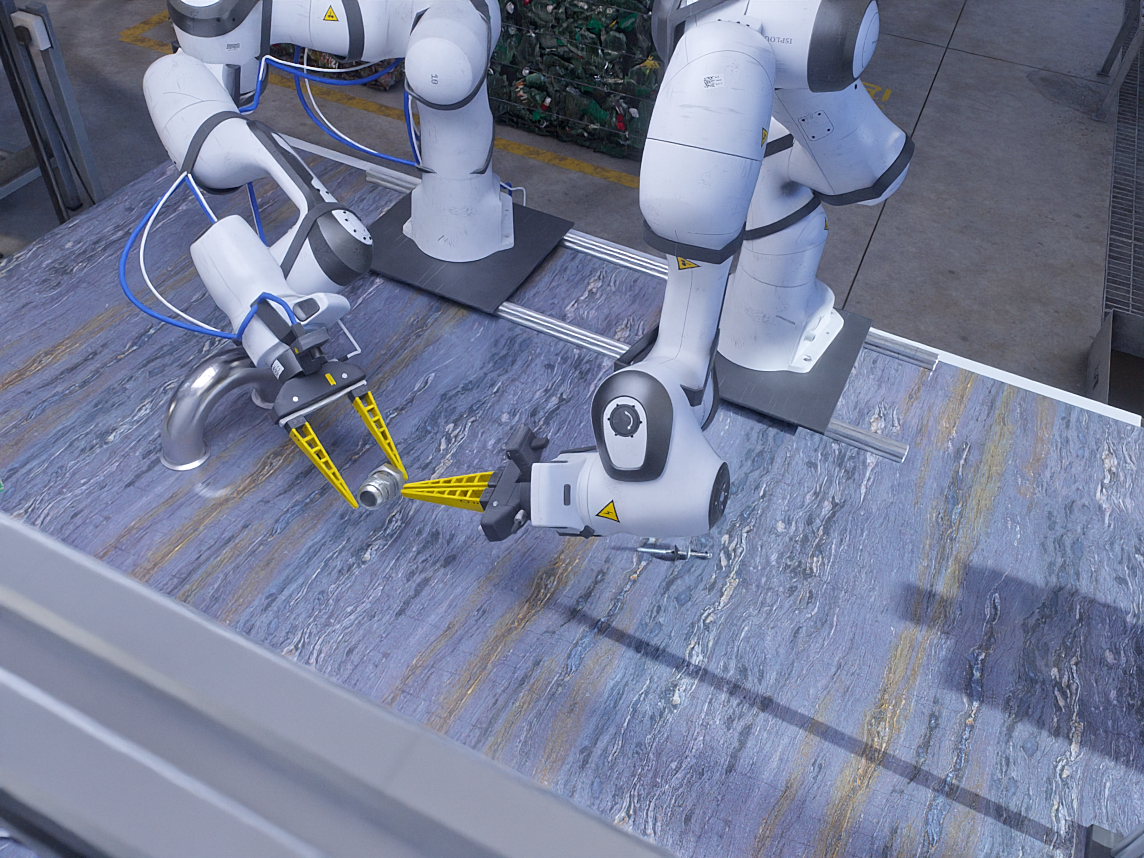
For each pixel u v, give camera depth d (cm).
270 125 369.5
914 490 130.5
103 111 368.9
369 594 113.1
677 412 93.3
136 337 142.4
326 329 118.8
